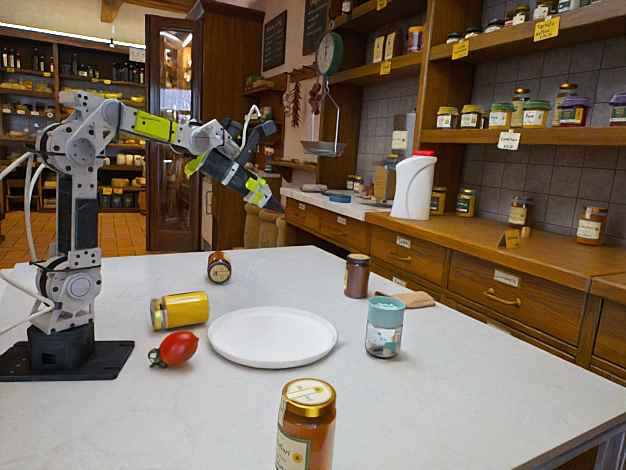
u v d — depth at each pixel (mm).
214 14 3958
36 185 6050
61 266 698
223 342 850
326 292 1219
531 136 1284
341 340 914
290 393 500
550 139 1230
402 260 1486
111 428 588
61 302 689
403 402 699
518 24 1317
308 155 3308
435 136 1655
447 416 669
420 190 1552
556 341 1015
